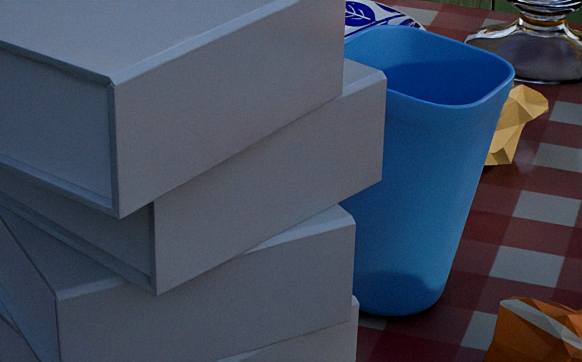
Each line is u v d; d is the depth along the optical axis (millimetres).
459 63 522
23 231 371
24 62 313
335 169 380
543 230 587
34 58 306
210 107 322
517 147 662
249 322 375
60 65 301
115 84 292
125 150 301
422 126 470
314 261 378
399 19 743
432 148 475
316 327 388
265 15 330
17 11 329
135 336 359
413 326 520
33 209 377
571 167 642
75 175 315
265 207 362
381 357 501
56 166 318
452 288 545
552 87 729
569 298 537
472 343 509
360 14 759
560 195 617
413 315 527
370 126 385
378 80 382
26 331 384
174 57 306
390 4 844
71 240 362
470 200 512
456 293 541
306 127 364
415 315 527
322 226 375
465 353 503
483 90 518
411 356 502
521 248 573
